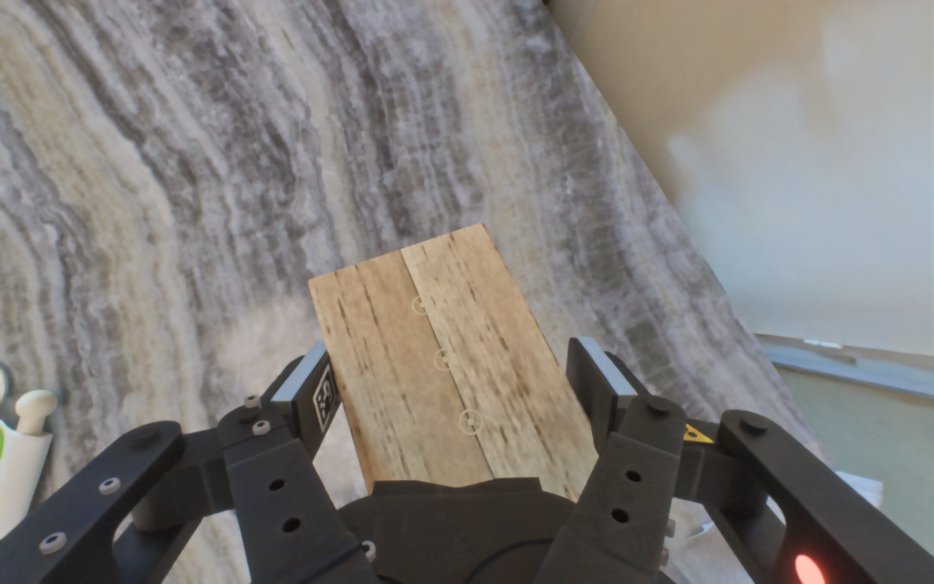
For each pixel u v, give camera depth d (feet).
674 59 2.646
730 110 2.493
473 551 0.183
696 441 0.274
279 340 1.174
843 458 3.355
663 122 3.074
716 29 2.272
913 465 2.725
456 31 1.221
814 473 0.226
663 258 1.223
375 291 0.410
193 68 1.188
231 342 1.168
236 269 1.175
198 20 1.193
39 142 1.166
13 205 1.158
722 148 2.717
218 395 1.163
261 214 1.183
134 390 1.154
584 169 1.222
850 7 1.694
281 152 1.190
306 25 1.204
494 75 1.221
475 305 0.409
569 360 0.426
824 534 0.192
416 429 0.351
